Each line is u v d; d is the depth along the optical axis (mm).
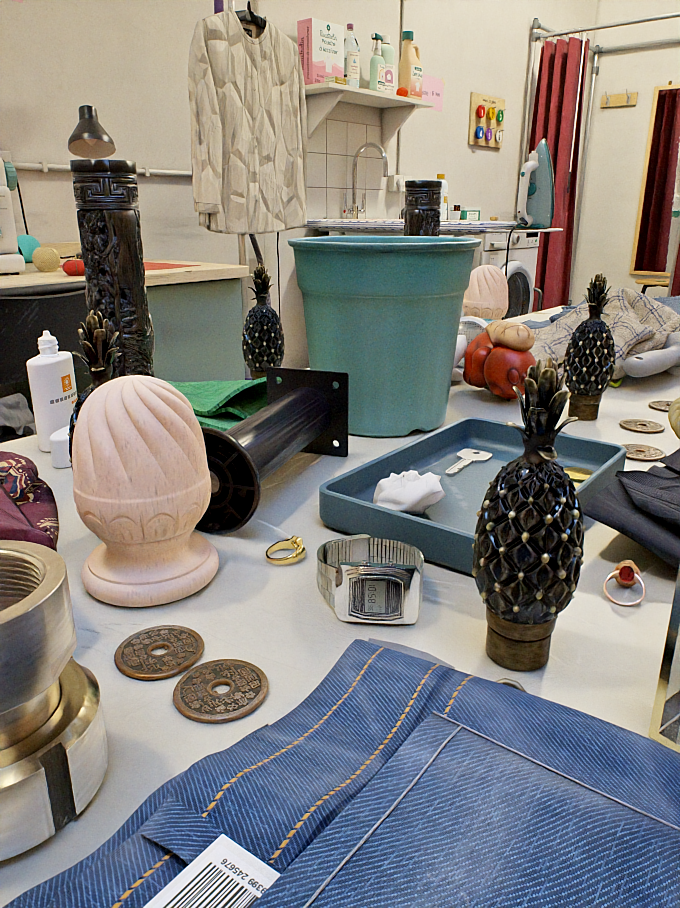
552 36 4356
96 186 454
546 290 4696
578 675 293
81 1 2312
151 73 2556
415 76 3396
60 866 207
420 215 780
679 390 754
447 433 541
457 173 4182
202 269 1973
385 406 580
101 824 221
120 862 166
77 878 160
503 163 4556
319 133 3246
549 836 155
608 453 505
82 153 2153
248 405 635
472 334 831
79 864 176
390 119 3523
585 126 5338
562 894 141
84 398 386
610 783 208
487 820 159
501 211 4669
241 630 323
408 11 3540
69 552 395
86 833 218
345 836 155
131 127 2542
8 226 1762
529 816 161
